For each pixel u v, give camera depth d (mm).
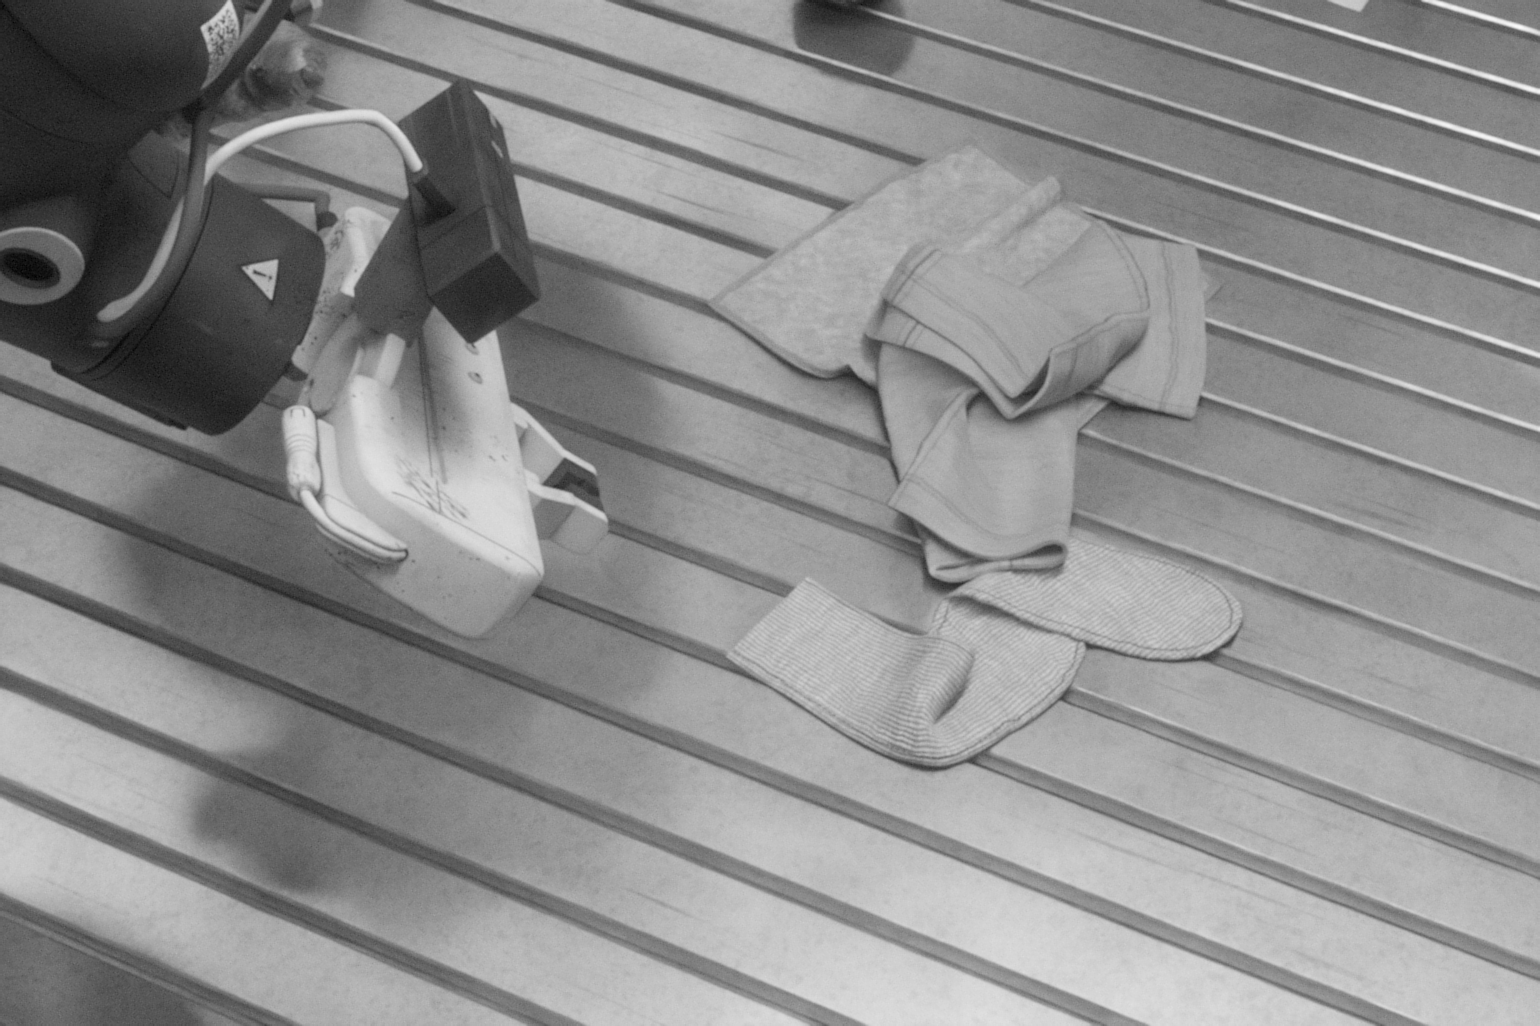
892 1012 1238
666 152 1621
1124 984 1250
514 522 983
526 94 1640
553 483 1072
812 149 1613
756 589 1396
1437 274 1555
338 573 1397
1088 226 1572
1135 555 1410
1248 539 1424
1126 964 1257
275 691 1363
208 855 1285
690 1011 1236
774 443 1461
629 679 1357
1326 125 1636
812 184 1594
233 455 1448
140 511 1422
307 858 1285
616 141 1614
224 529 1415
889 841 1298
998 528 1412
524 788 1325
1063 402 1469
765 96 1643
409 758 1323
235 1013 1245
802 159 1607
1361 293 1544
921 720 1320
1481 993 1250
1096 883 1285
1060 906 1276
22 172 880
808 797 1325
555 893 1275
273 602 1384
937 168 1601
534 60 1660
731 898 1275
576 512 1052
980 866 1304
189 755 1331
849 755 1330
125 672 1354
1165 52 1677
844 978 1249
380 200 1590
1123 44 1681
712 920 1267
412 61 1662
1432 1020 1241
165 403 979
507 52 1665
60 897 1269
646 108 1634
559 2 1696
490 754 1326
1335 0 1712
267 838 1292
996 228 1547
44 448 1449
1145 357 1496
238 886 1281
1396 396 1493
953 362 1448
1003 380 1448
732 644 1373
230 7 854
